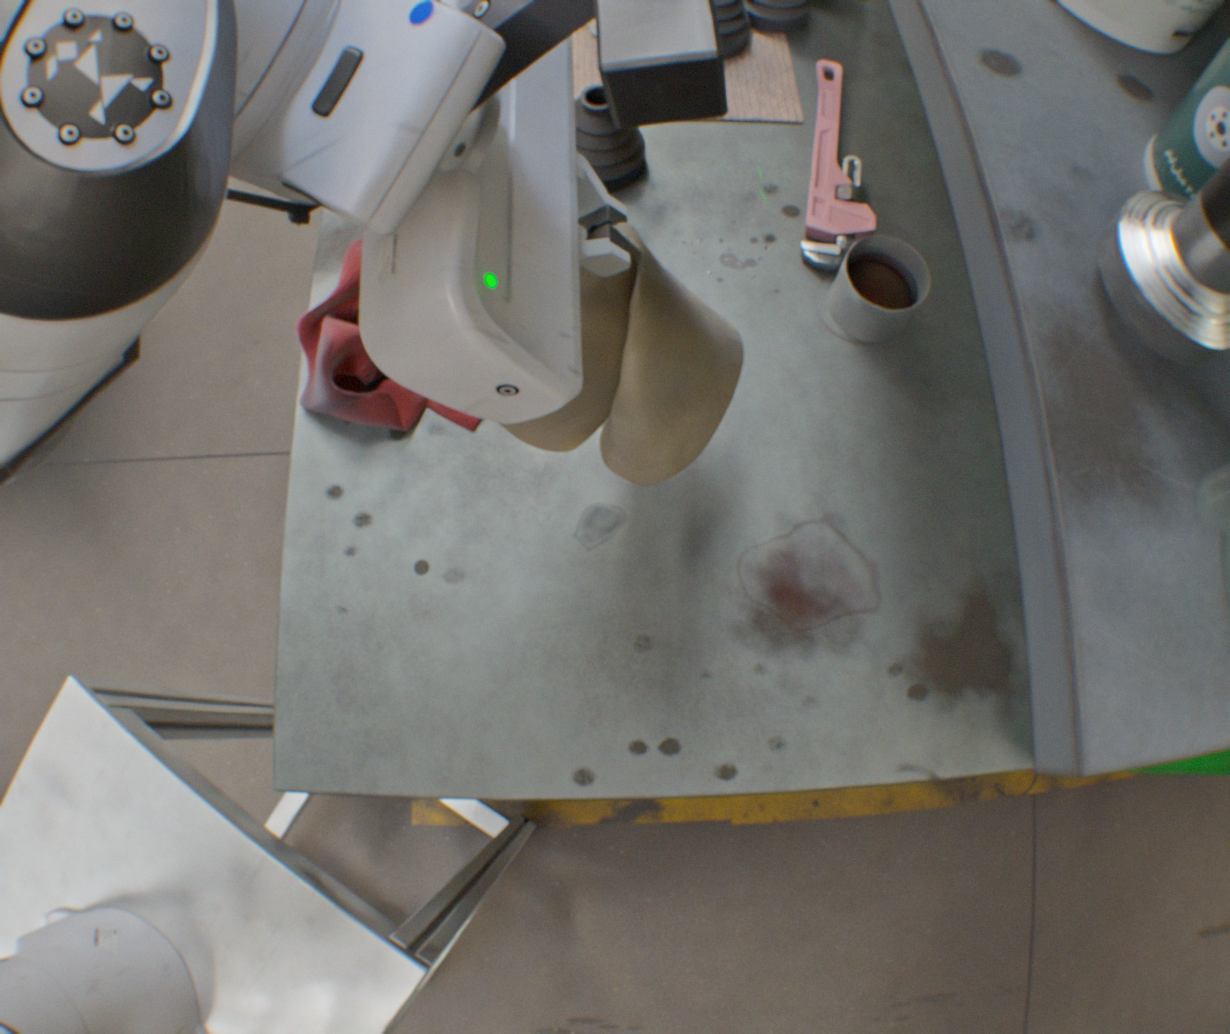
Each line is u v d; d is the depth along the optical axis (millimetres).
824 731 607
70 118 122
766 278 706
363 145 192
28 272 126
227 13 157
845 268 641
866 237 649
